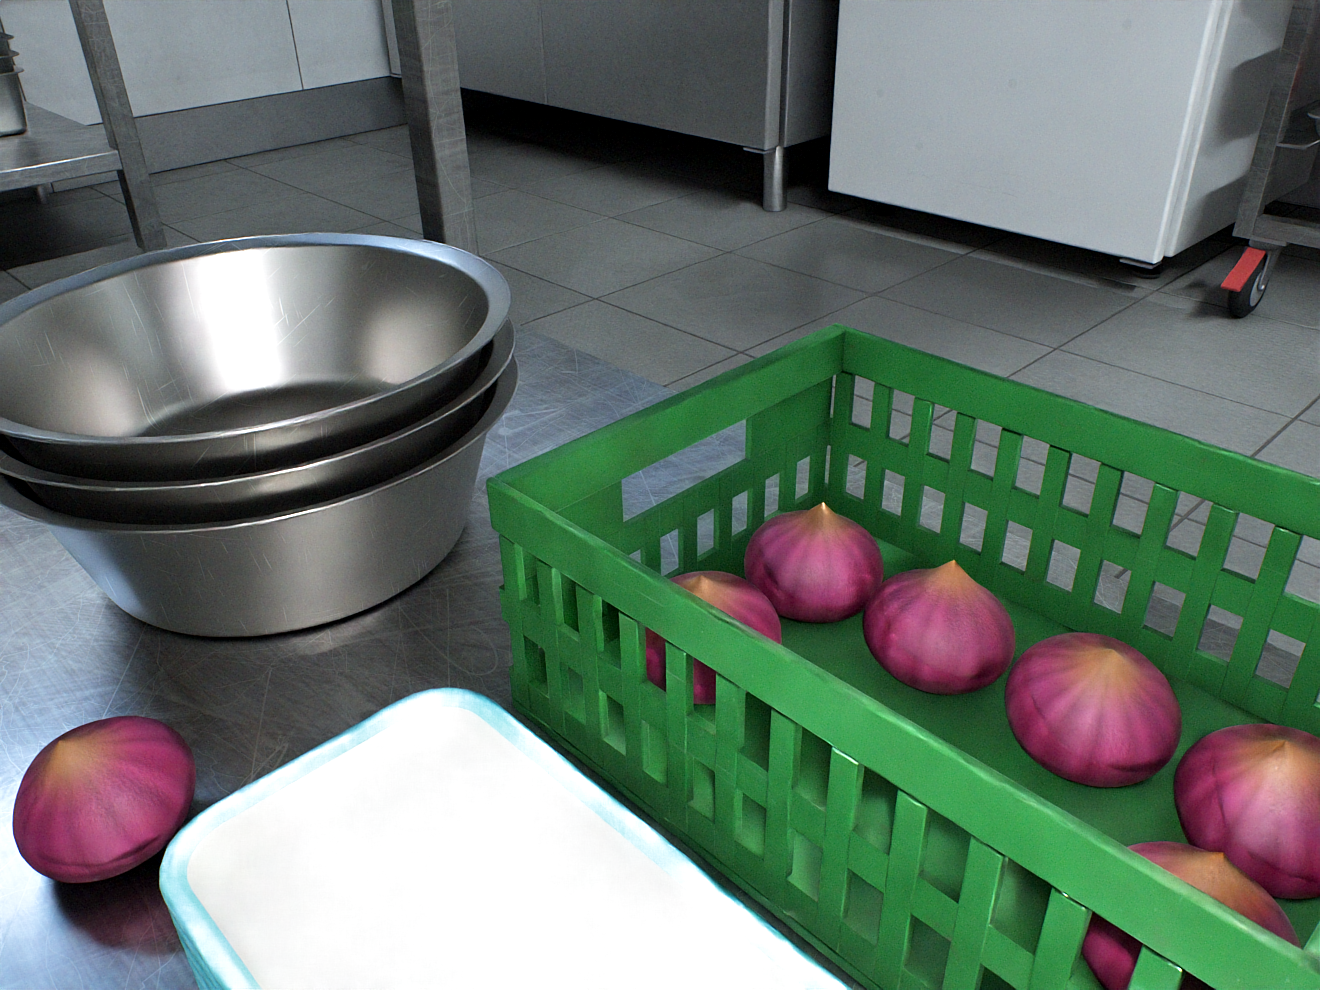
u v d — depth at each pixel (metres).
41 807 0.448
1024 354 1.416
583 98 2.146
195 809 0.504
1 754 0.538
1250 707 0.531
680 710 0.438
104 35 1.612
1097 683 0.474
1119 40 1.461
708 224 1.943
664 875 0.376
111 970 0.431
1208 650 0.586
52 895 0.464
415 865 0.394
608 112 2.108
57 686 0.582
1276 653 0.582
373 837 0.405
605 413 0.851
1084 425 0.539
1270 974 0.276
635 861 0.386
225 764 0.529
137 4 2.218
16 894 0.465
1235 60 1.475
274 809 0.411
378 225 1.985
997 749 0.514
